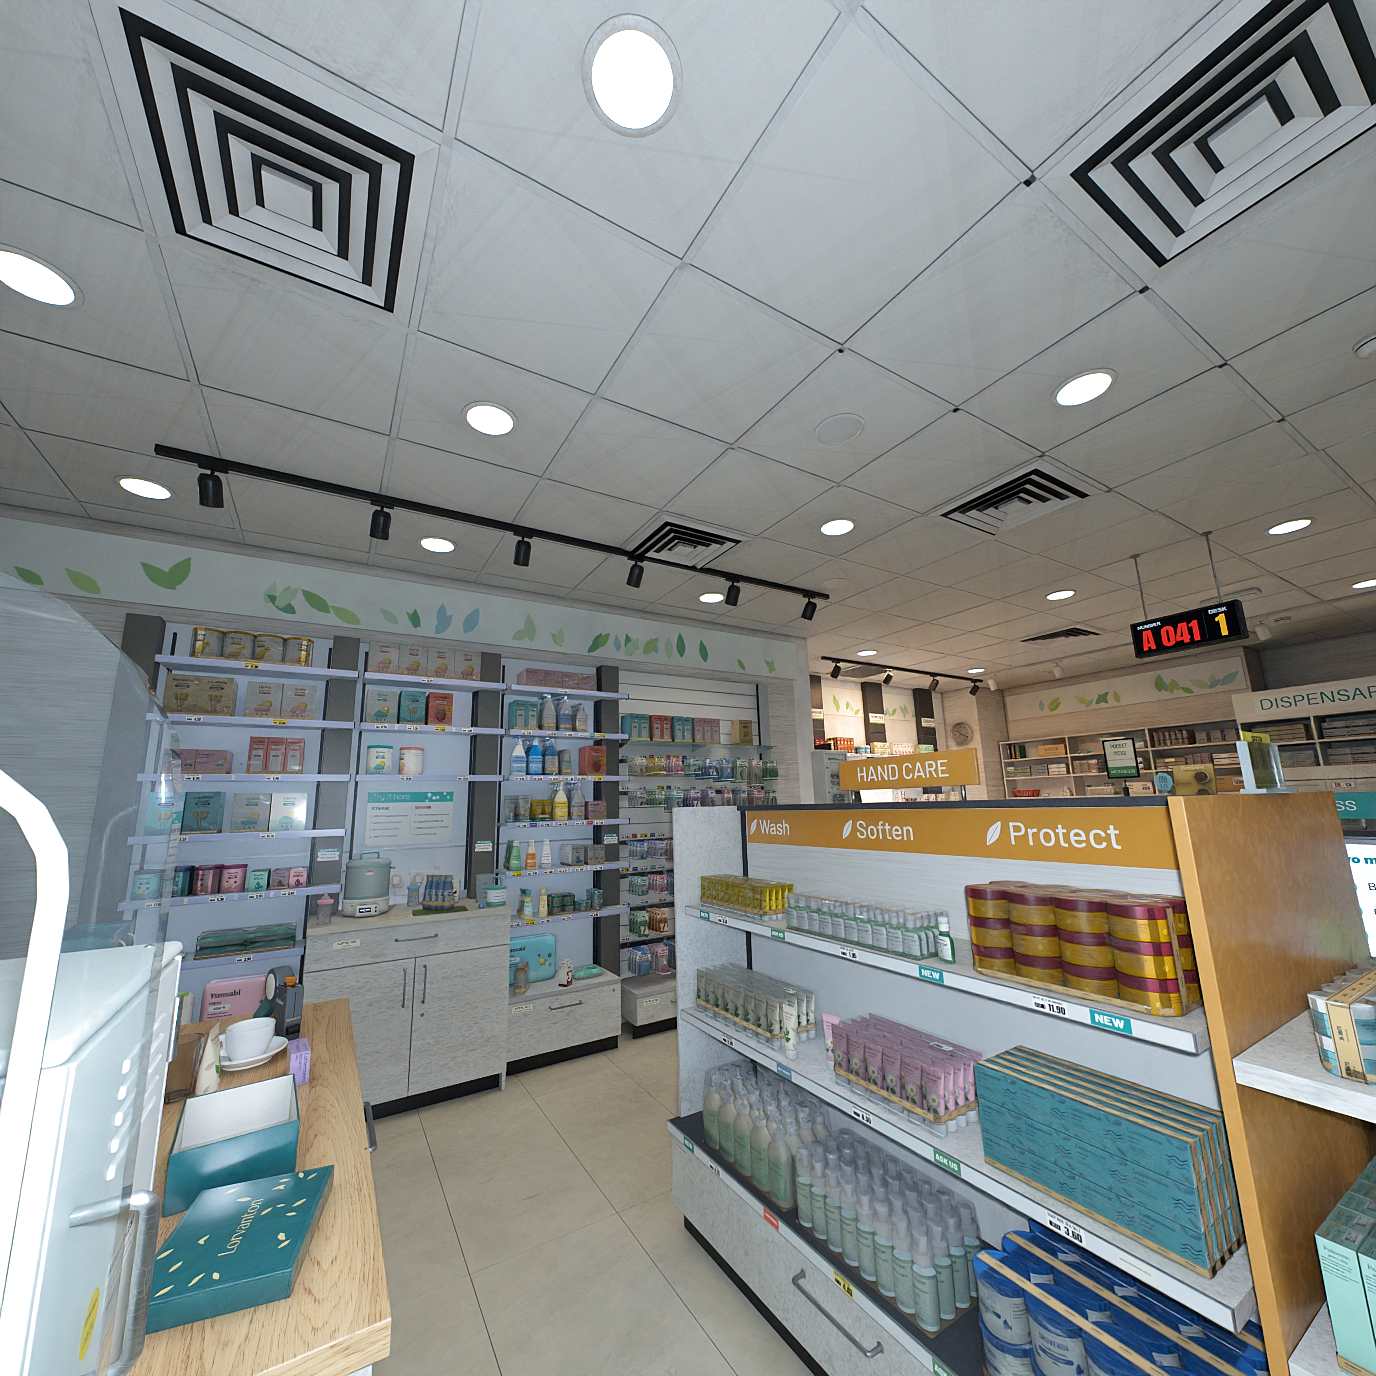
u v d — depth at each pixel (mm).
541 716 3770
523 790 3789
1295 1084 756
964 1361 1133
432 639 3678
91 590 2878
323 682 3311
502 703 3811
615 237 1557
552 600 4148
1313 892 1104
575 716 3882
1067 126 1327
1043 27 1155
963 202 1490
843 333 1898
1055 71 1225
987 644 5792
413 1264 1847
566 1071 3175
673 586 4043
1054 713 7619
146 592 2986
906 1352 1199
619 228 1531
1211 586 4321
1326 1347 760
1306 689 5204
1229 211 1514
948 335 1916
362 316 1780
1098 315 1888
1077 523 3264
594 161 1372
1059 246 1616
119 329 1807
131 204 1441
